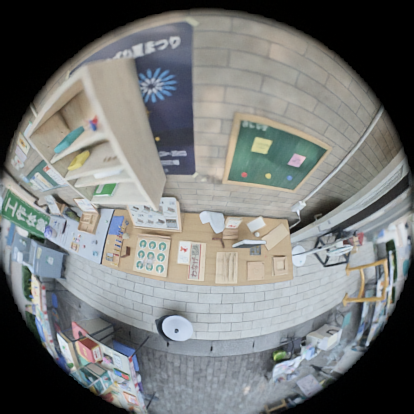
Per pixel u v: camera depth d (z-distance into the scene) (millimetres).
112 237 962
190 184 758
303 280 1415
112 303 1214
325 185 582
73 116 205
